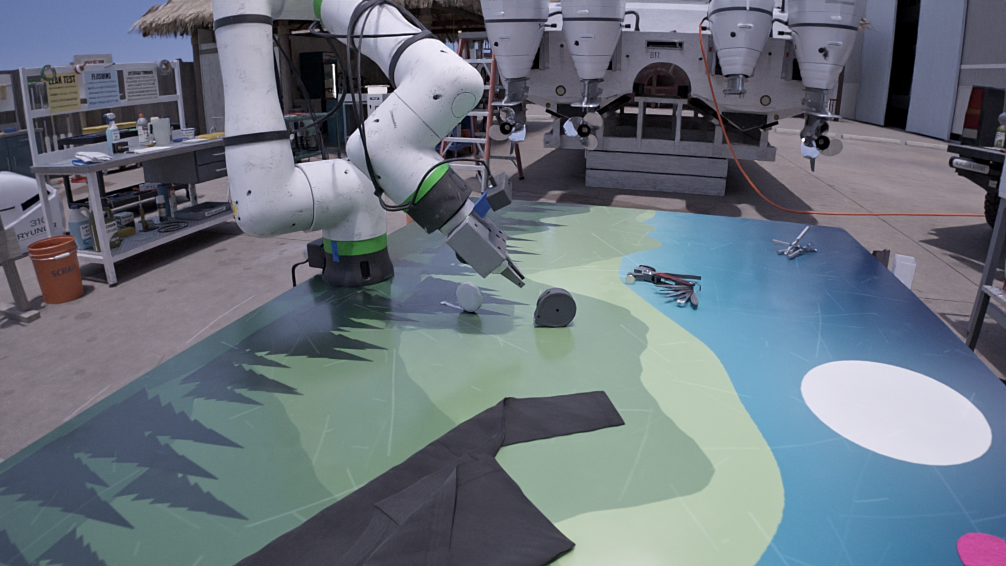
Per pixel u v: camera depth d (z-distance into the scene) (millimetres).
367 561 440
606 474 579
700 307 1018
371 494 528
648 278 1142
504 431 635
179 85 4221
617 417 677
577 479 571
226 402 692
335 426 654
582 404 706
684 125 9497
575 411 691
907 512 493
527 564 447
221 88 9766
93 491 507
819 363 805
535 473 581
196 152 3776
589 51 4581
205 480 546
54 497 489
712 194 6045
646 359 826
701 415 682
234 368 779
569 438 641
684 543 481
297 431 641
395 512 512
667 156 6043
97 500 496
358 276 1101
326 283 1121
